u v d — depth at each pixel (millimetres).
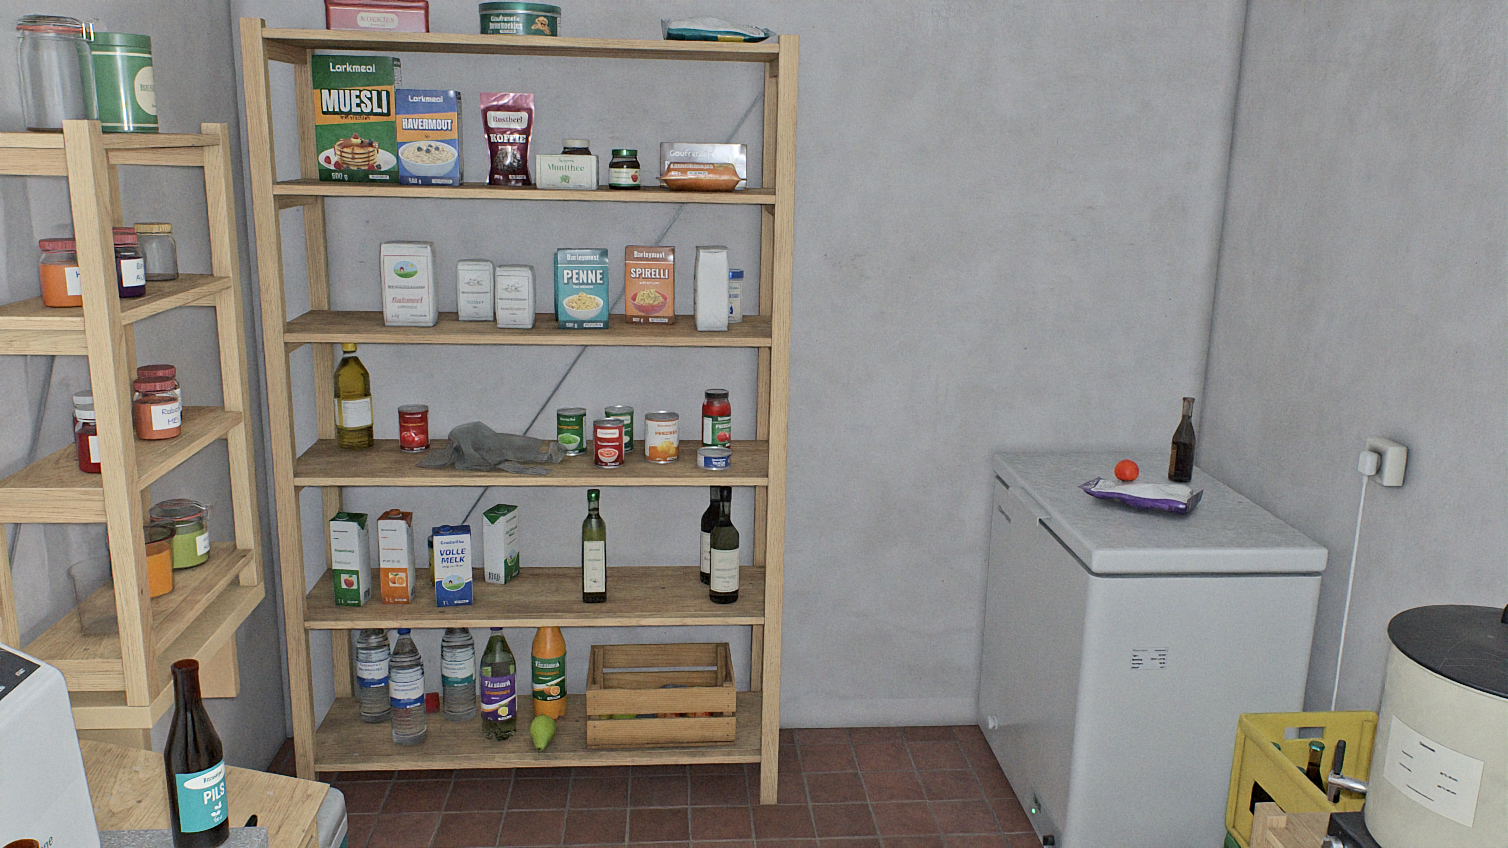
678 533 3306
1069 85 3103
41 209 2018
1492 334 2171
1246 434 3084
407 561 2951
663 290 2928
